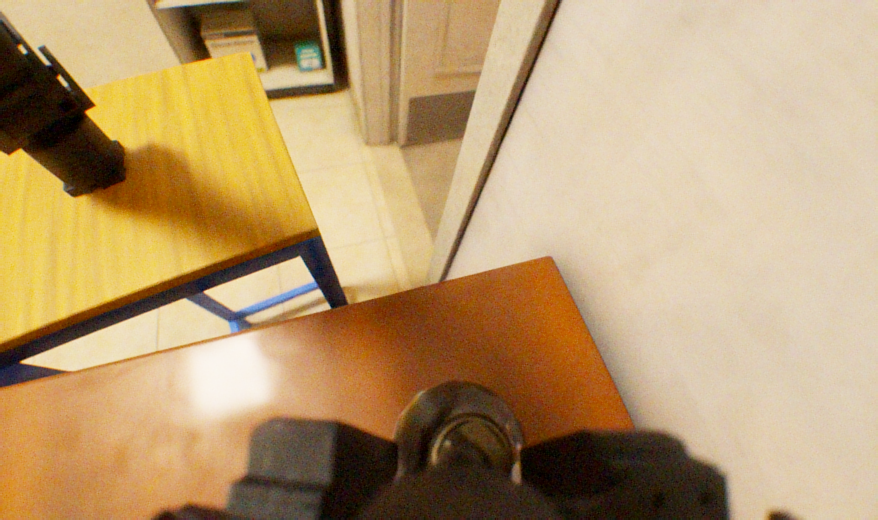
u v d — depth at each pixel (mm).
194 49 1393
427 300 245
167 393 192
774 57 113
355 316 232
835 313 112
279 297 995
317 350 217
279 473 89
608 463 76
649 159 182
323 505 82
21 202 257
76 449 170
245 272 294
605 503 69
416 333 232
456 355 229
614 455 83
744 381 154
